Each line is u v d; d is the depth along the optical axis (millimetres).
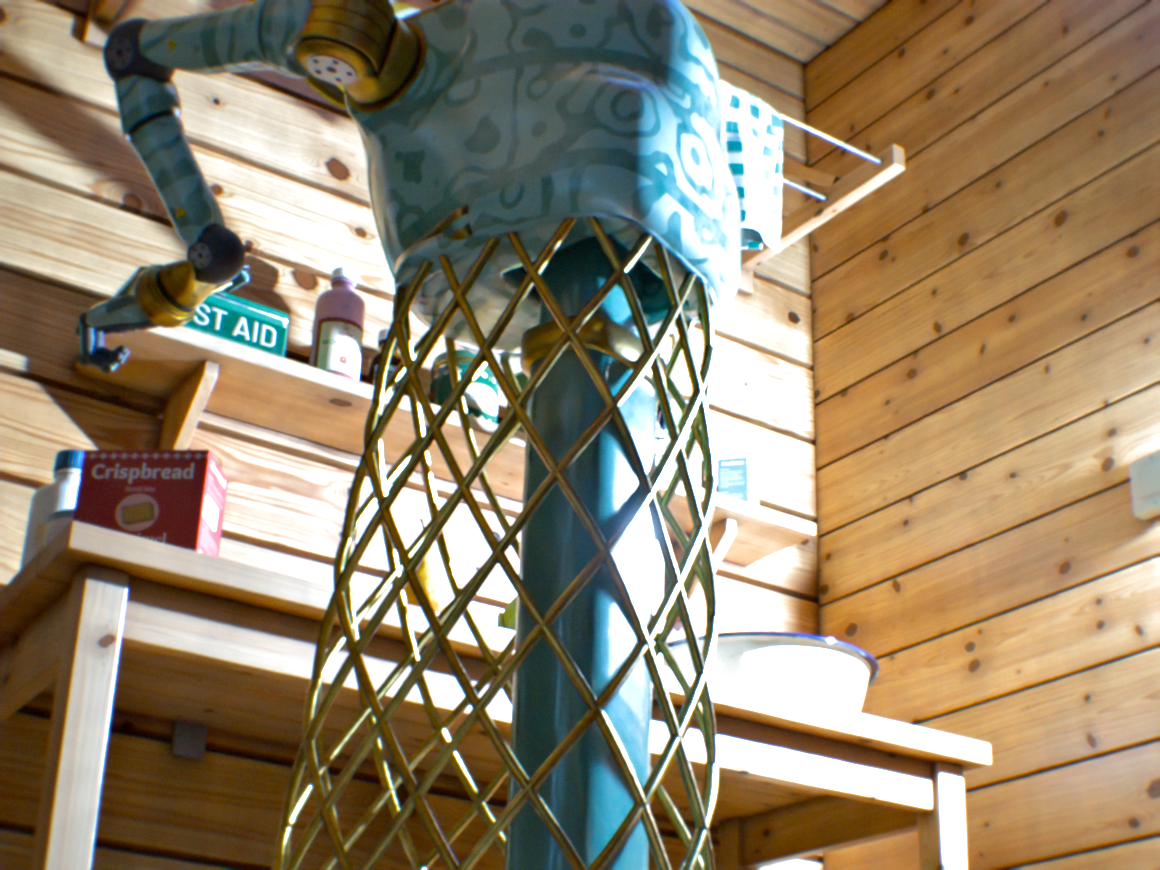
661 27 1513
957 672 2459
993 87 2717
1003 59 2712
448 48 1557
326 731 2103
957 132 2767
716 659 2141
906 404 2708
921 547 2594
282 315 2196
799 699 2005
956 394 2613
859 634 2664
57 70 2293
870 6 3039
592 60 1476
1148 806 2107
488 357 1396
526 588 1286
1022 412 2481
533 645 1262
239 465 2258
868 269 2879
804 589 2762
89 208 2254
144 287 1631
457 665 1278
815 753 2036
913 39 2931
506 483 2437
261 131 2453
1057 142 2557
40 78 2274
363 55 1523
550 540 1362
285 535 2263
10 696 1765
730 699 1945
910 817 2165
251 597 1664
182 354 2108
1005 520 2455
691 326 1575
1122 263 2382
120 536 1593
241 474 2256
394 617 1732
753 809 2404
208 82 2428
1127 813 2132
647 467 1444
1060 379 2431
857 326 2866
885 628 2616
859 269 2901
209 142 2396
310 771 1324
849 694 2178
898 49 2961
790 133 3117
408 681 1296
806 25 3096
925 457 2638
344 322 2282
